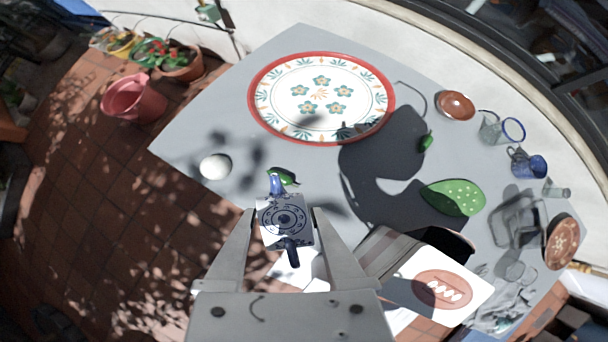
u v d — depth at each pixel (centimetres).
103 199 132.8
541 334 128.2
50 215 135.1
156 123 129.3
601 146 30.9
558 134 39.5
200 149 53.7
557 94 31.4
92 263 135.9
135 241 133.7
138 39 107.8
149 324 137.6
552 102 34.6
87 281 137.2
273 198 21.2
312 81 51.9
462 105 49.3
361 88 51.7
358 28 49.0
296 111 52.4
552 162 50.6
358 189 53.5
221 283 12.1
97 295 137.7
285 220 19.1
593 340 64.6
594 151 34.2
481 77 42.8
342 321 8.9
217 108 53.1
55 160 132.4
